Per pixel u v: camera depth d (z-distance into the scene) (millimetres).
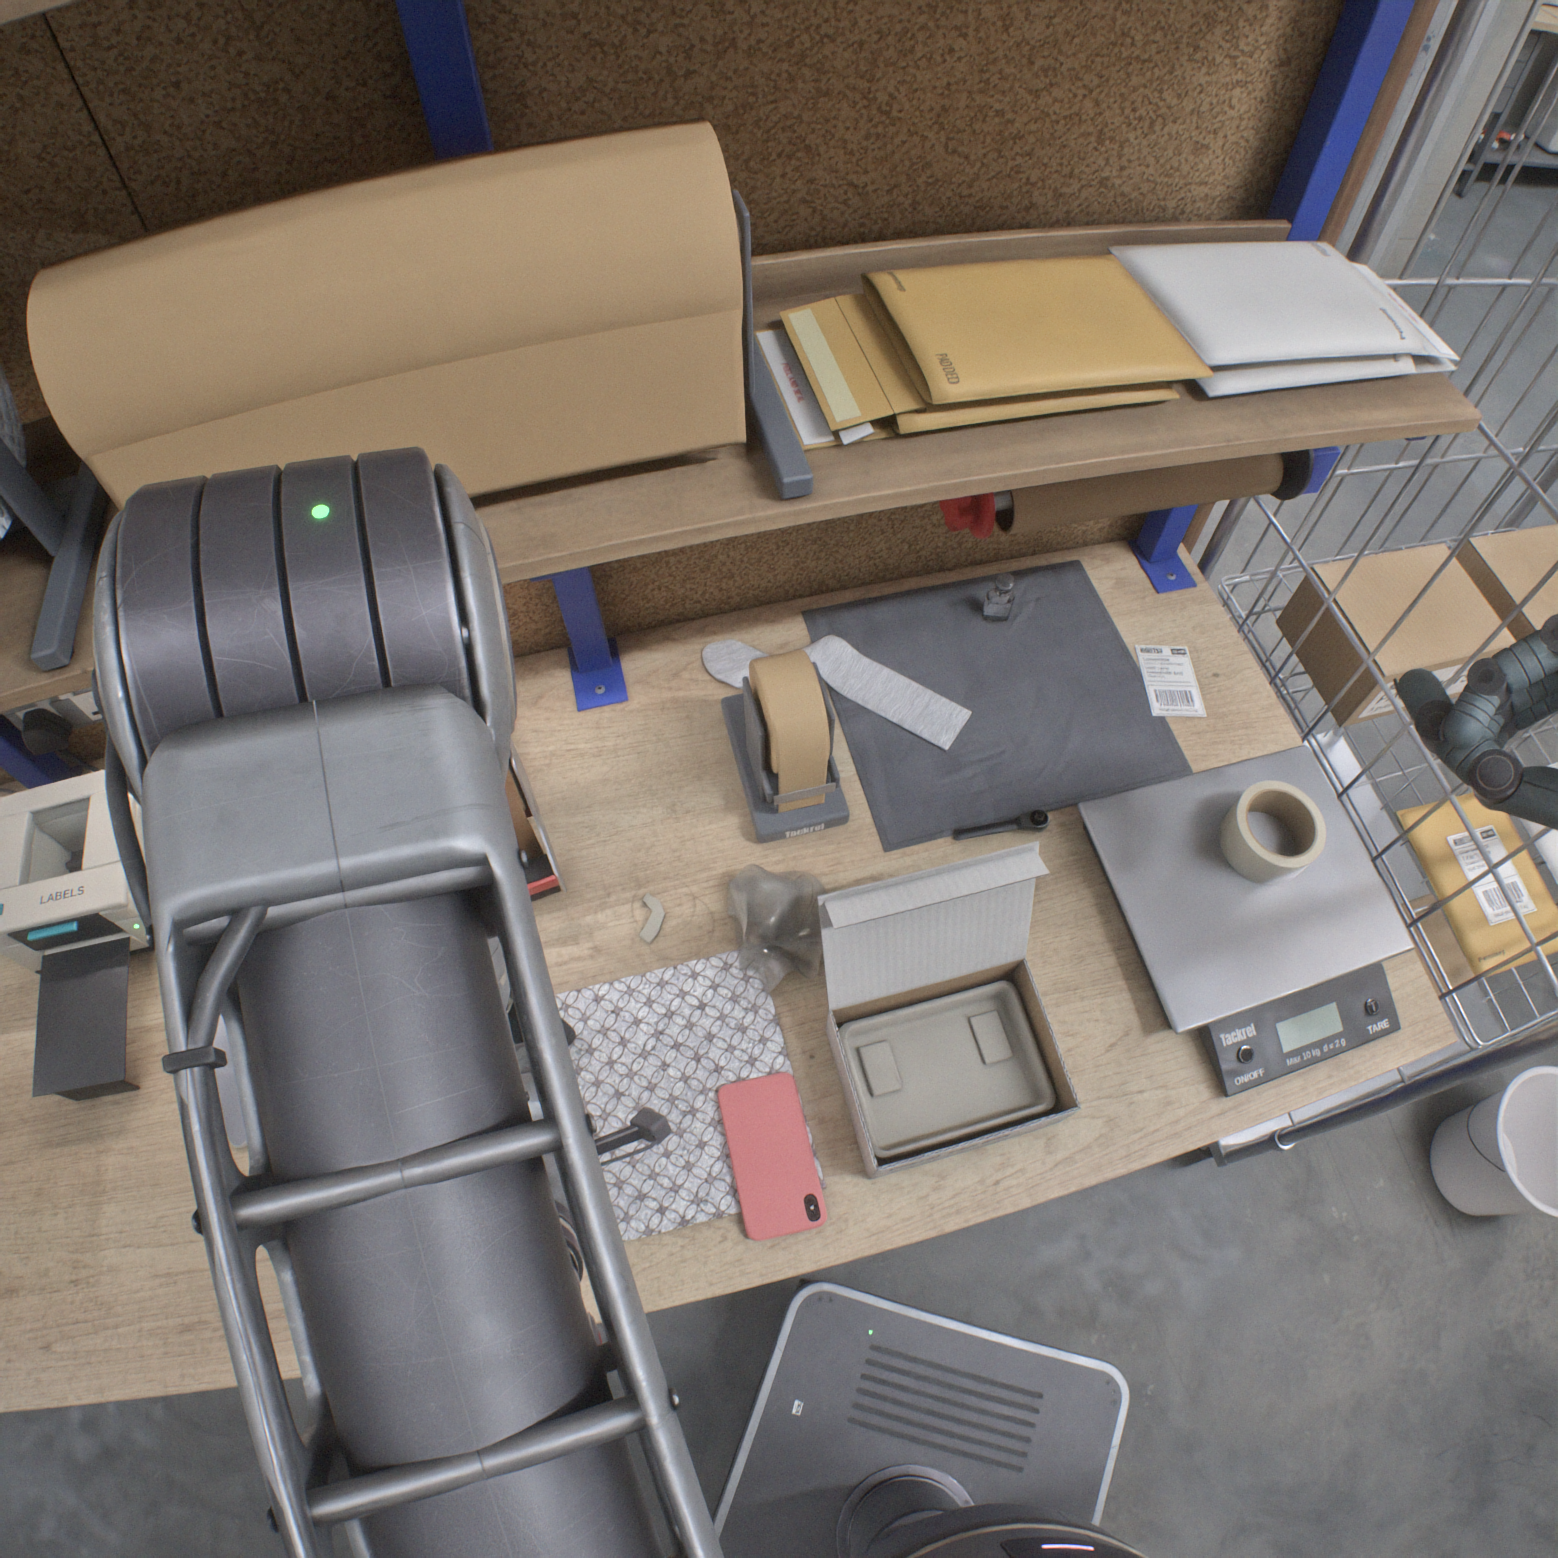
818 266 720
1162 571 1193
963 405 640
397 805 213
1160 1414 1441
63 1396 702
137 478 495
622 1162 835
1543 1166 1551
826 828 1000
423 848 211
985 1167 837
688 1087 870
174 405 464
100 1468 1343
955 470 632
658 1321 1532
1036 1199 821
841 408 637
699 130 479
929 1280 1569
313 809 207
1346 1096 1558
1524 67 3103
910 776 1041
